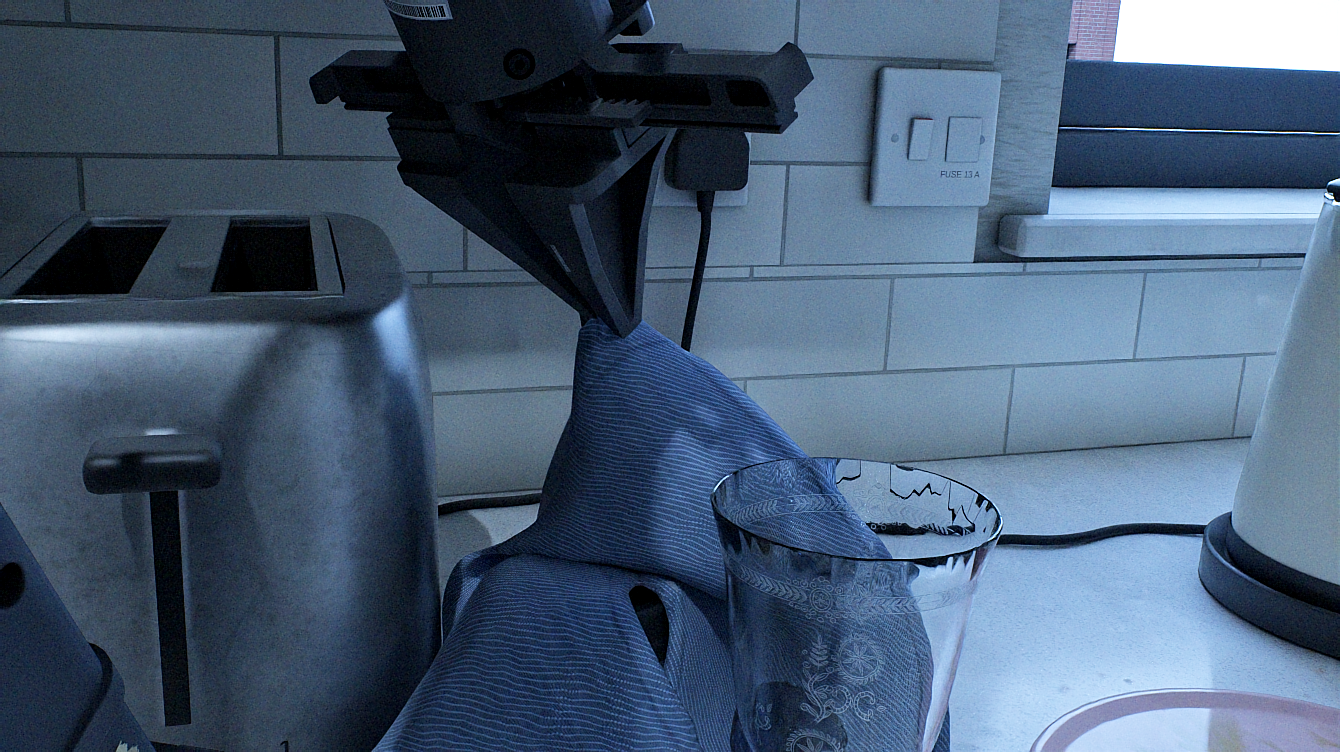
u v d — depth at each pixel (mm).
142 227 537
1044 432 896
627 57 334
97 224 531
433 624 420
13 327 346
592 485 399
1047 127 843
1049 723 534
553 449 779
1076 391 896
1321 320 614
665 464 392
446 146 358
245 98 672
